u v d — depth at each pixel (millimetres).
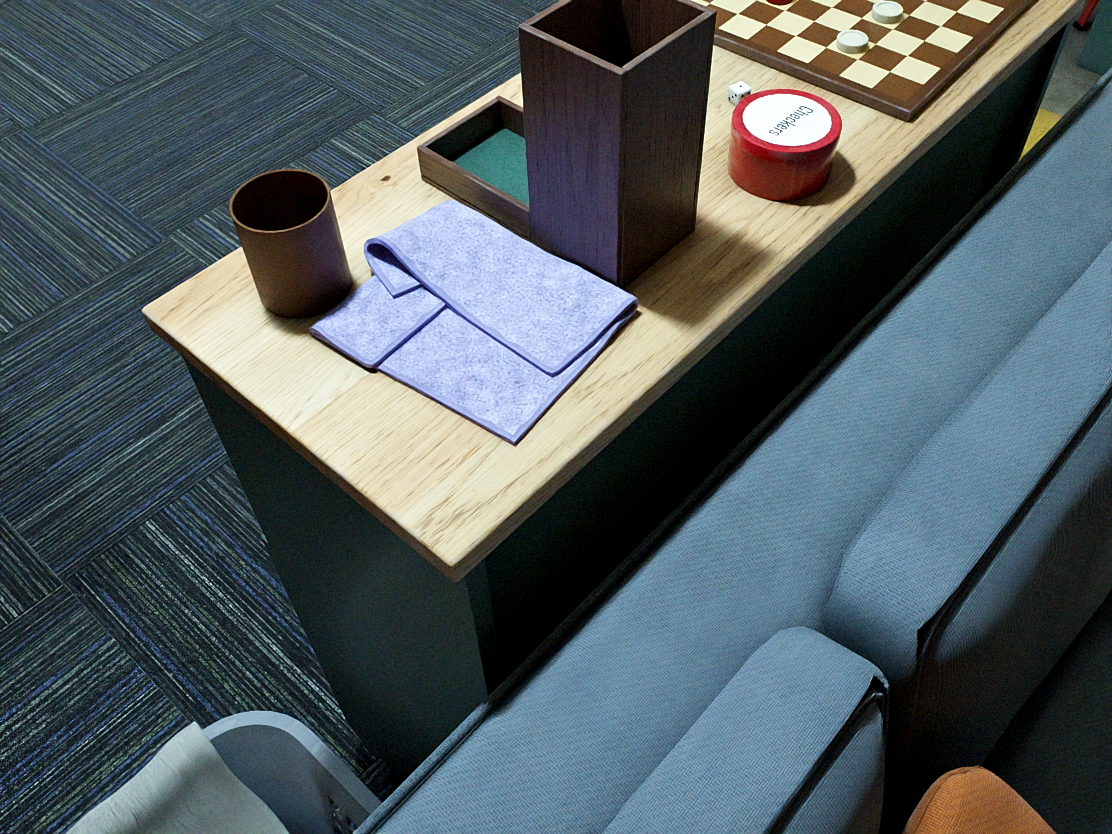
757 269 793
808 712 642
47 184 2345
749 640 724
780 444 835
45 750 1489
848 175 865
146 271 2147
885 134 900
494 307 762
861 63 951
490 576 714
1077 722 1030
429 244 789
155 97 2560
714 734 642
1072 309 871
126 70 2642
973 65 966
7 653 1590
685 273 792
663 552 776
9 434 1872
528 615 807
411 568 731
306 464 758
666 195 757
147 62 2664
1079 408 791
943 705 751
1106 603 1114
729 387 888
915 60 952
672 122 708
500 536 660
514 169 870
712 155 887
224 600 1641
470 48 2670
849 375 881
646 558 785
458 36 2709
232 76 2613
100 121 2499
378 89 2559
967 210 1197
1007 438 778
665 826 605
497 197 810
